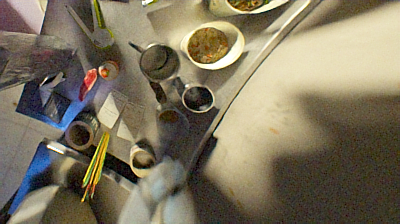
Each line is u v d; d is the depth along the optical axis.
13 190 1.636
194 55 0.275
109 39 0.316
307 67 0.191
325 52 0.186
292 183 0.171
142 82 0.353
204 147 0.275
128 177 0.485
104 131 0.395
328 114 0.166
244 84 0.245
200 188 0.262
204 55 0.274
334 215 0.152
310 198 0.162
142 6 0.321
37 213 0.115
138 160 0.392
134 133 0.379
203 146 0.273
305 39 0.206
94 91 0.379
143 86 0.354
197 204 0.261
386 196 0.139
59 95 0.391
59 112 0.399
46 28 0.368
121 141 0.391
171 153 0.353
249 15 0.292
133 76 0.354
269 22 0.246
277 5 0.230
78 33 0.357
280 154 0.182
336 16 0.197
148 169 0.379
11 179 1.623
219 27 0.261
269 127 0.196
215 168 0.244
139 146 0.372
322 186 0.158
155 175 0.137
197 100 0.281
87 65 0.369
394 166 0.140
